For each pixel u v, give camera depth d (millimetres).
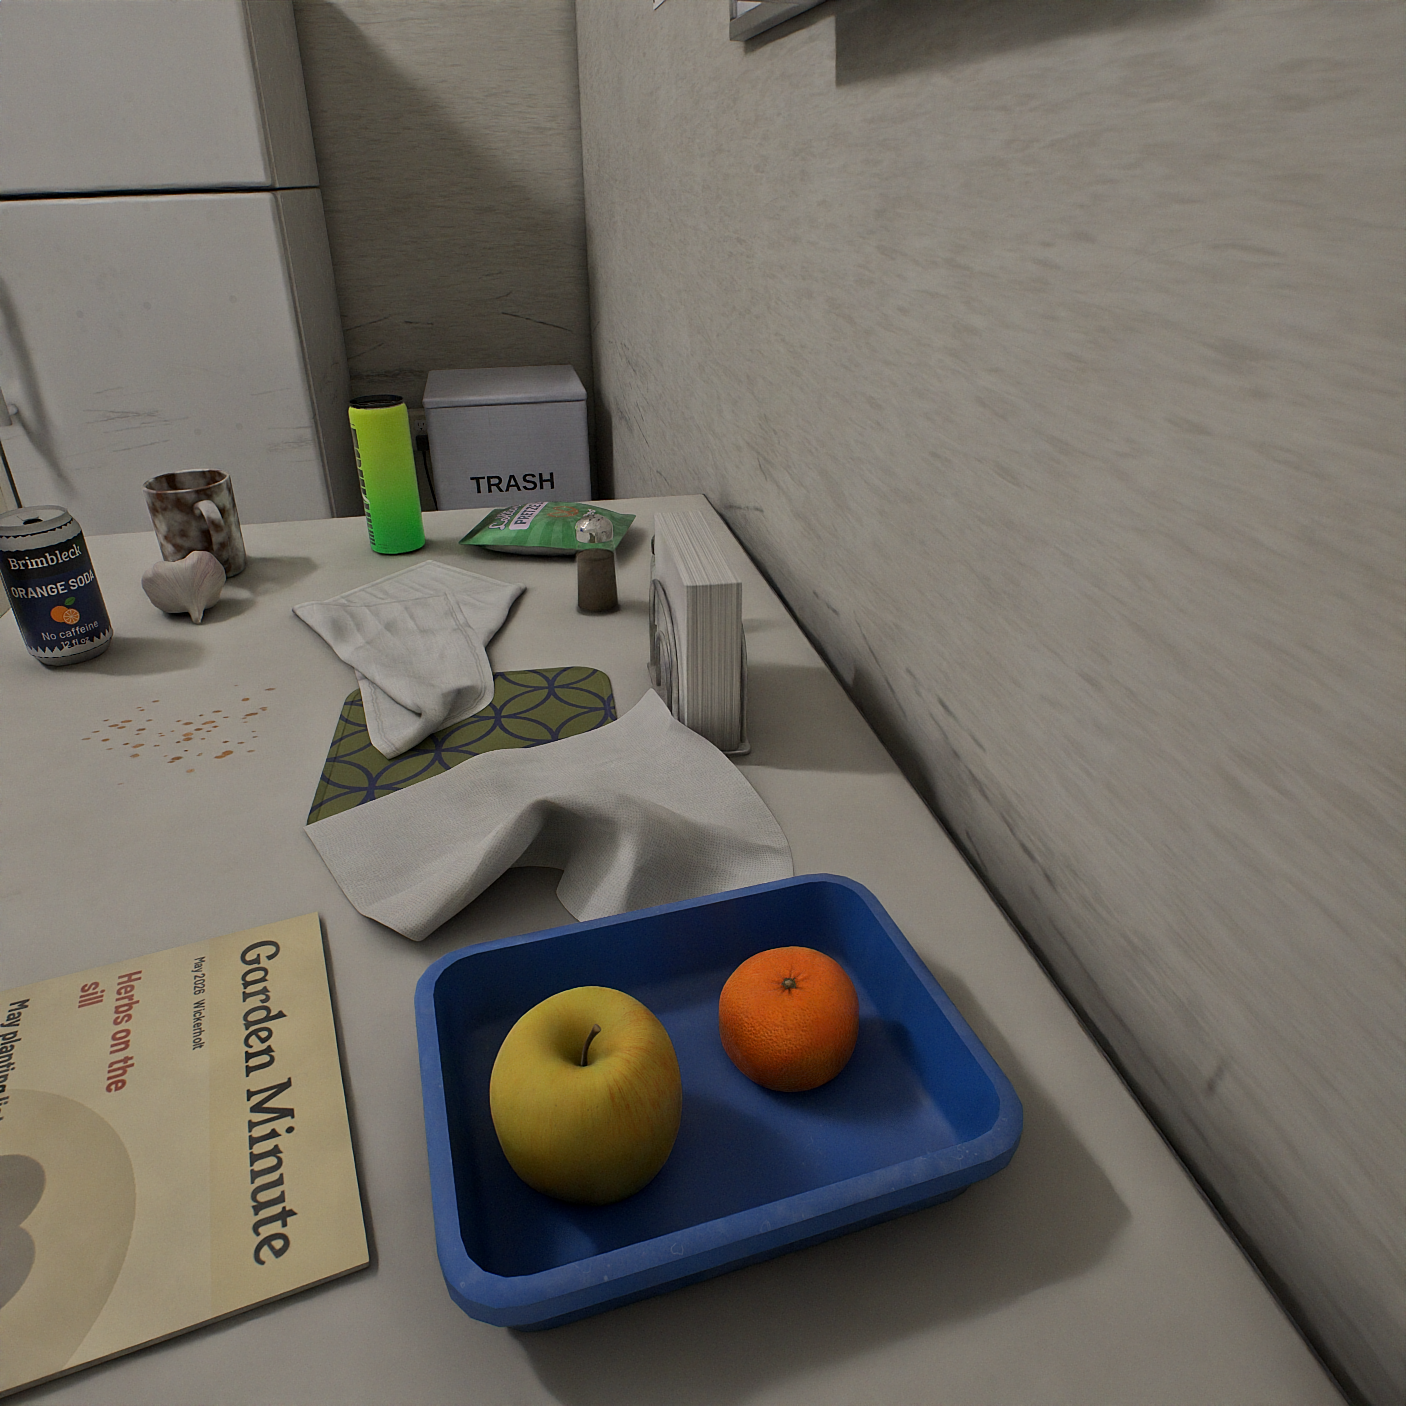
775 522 967
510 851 510
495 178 2296
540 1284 302
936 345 578
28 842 575
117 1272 342
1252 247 330
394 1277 347
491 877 509
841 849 571
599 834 540
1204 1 337
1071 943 496
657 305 1501
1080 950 488
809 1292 343
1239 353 342
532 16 2153
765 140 868
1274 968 355
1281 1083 356
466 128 2233
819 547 838
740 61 919
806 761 656
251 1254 349
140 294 1705
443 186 2281
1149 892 427
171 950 489
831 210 725
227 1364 319
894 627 690
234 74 1580
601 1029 370
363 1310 336
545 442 2191
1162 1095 430
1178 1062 417
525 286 2426
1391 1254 311
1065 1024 453
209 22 1538
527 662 788
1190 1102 411
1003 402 509
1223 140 337
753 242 941
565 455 2215
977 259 519
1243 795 363
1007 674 535
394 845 570
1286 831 344
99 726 697
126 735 686
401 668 758
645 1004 460
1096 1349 324
